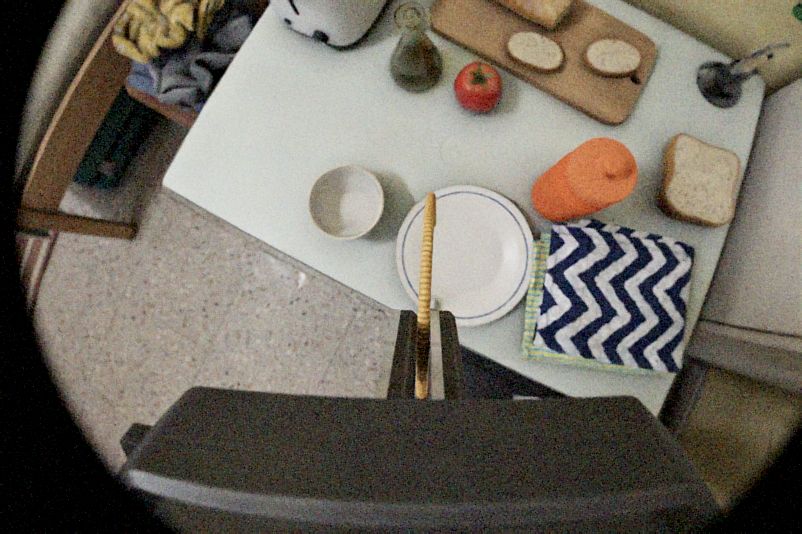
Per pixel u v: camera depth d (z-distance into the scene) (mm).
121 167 1249
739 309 473
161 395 1163
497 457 58
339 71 555
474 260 505
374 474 54
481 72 499
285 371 1184
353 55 560
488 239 510
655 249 469
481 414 67
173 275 1229
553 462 56
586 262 465
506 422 65
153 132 1310
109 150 1167
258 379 1178
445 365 99
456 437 61
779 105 555
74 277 1221
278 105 546
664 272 464
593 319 454
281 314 1213
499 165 534
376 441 60
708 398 1045
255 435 59
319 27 508
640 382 487
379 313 1216
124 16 687
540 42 532
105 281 1222
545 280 483
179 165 531
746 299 468
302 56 559
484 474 54
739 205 567
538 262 489
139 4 694
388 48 562
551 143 540
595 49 531
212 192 525
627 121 546
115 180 1246
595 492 51
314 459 55
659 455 57
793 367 451
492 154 536
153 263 1234
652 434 61
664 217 524
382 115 545
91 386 1158
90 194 1272
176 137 1307
